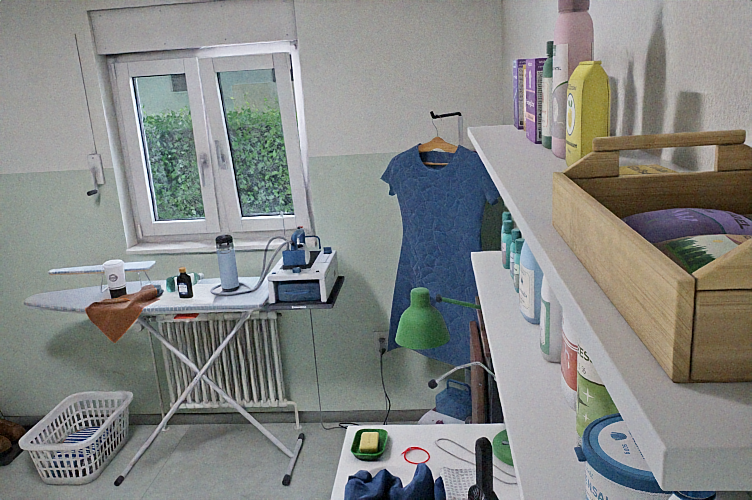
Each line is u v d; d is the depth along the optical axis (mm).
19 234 3384
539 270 1148
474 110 3020
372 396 3464
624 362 312
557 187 541
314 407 3511
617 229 365
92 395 3499
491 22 2911
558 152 961
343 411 3493
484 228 3167
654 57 931
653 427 256
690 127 810
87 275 3415
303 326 3388
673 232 473
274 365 3463
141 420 3612
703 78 765
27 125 3222
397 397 3453
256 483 3026
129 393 3459
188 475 3124
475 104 3013
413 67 2992
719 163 541
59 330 3517
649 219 498
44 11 3065
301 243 2962
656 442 250
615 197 556
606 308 380
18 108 3203
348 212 3203
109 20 3073
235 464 3187
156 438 3473
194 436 3467
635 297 336
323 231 3240
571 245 493
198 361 3386
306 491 2942
